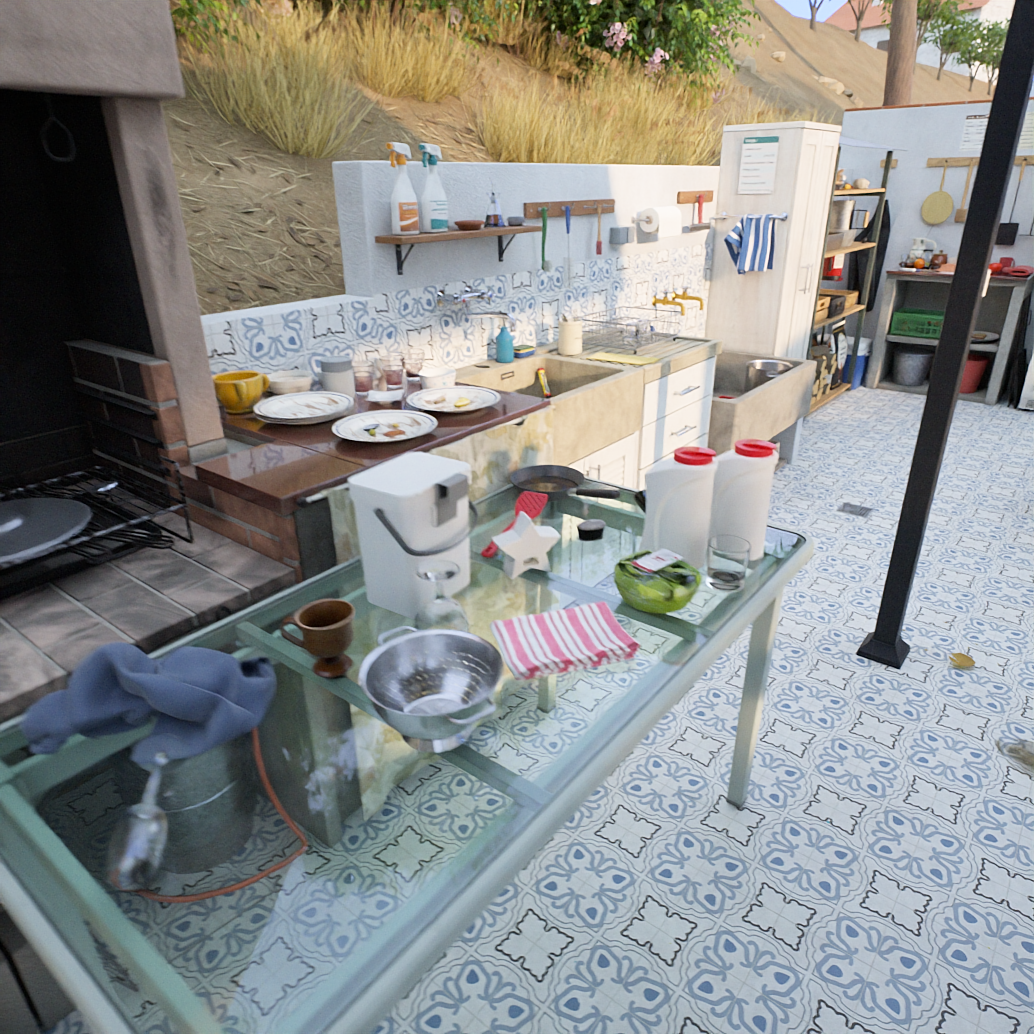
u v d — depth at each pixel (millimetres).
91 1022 749
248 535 1651
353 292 2524
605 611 1386
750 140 3997
